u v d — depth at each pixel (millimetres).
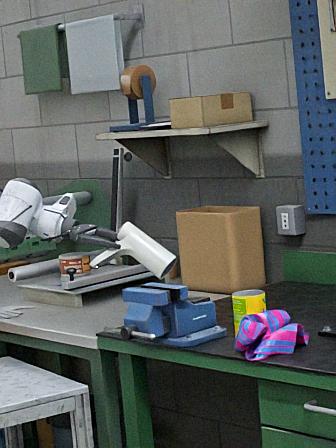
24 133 4030
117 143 3610
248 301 2363
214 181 3269
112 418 2696
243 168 3167
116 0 3526
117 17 3381
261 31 3046
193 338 2377
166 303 2345
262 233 3138
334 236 2925
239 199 3195
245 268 3026
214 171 3264
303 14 2887
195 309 2429
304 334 2302
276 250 3102
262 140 3094
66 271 3077
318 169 2912
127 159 3495
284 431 2191
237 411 3306
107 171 3670
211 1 3186
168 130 3042
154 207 3501
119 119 3587
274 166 3070
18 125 4055
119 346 2545
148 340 2452
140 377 2600
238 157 3052
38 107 3940
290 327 2199
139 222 3570
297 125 2983
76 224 2692
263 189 3114
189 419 3488
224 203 3247
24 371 2843
